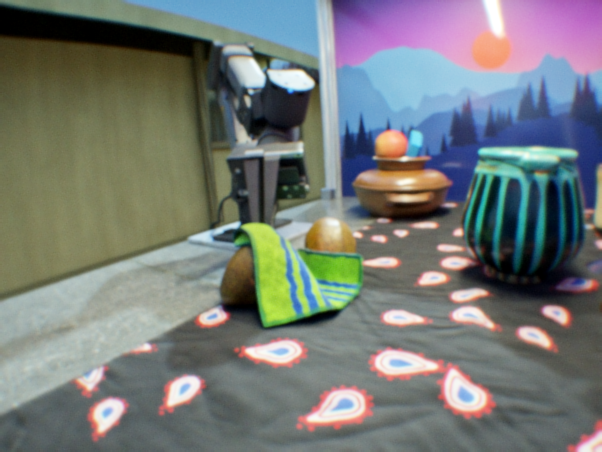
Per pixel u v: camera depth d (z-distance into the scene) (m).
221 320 0.355
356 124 1.092
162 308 0.392
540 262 0.328
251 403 0.229
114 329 0.343
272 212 0.410
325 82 1.082
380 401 0.222
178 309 0.388
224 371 0.268
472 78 0.854
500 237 0.345
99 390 0.240
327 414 0.214
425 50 0.905
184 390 0.244
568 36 0.681
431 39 0.887
